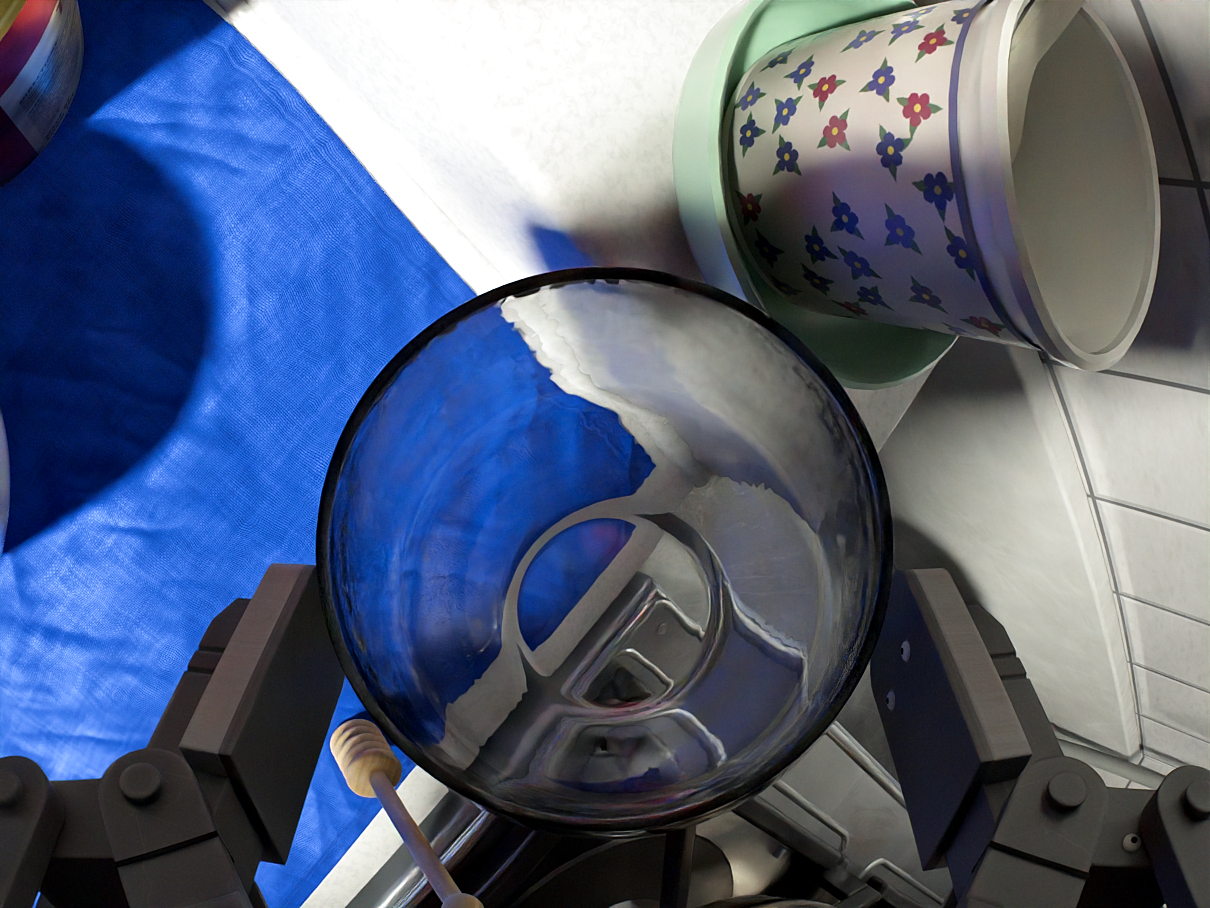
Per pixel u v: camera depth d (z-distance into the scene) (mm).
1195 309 242
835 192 181
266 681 88
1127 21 173
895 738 102
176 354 233
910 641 100
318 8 190
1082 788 66
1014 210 139
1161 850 59
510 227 237
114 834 63
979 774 75
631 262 223
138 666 241
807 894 416
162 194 220
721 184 191
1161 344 272
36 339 208
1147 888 62
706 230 200
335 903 295
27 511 215
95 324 218
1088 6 150
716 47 190
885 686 108
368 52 196
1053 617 495
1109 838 65
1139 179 182
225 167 229
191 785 71
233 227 234
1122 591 440
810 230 195
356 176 251
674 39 216
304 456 260
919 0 233
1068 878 58
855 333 257
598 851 342
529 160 203
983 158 139
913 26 161
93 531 228
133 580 237
